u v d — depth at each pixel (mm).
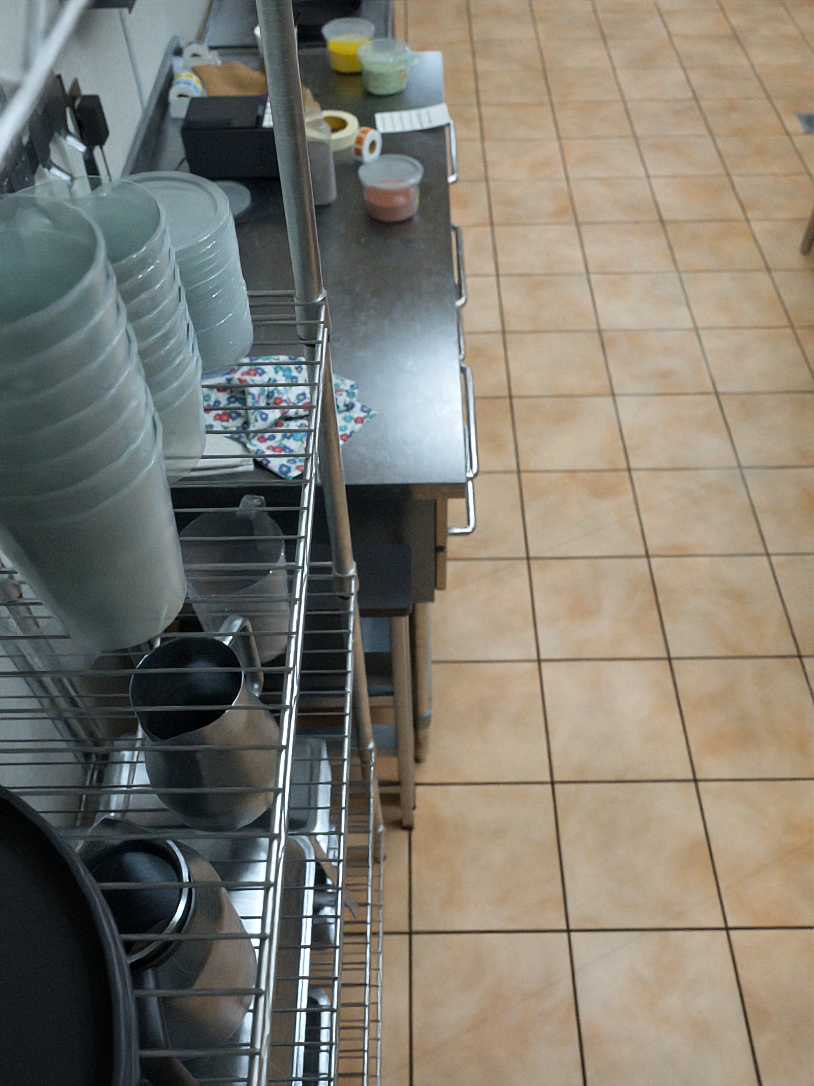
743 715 2074
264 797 915
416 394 1413
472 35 4334
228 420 1352
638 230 3293
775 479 2525
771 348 2872
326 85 2063
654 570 2335
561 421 2683
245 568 637
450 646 2203
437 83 2061
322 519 1375
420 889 1843
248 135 1747
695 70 4070
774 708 2084
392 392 1417
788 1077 1626
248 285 1597
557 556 2369
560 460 2584
